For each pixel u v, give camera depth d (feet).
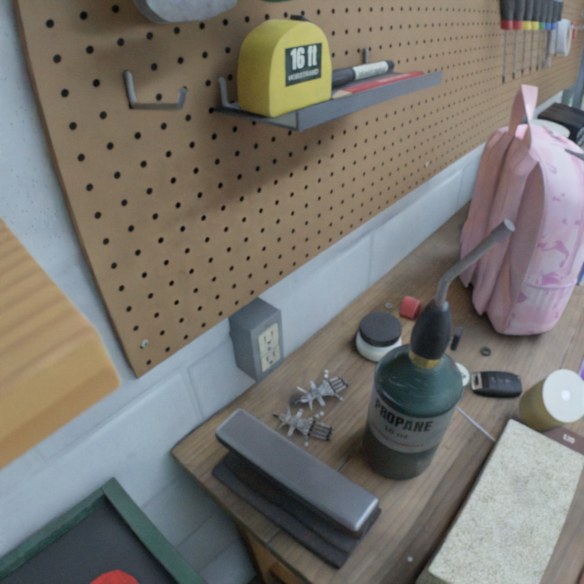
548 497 1.335
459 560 1.205
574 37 3.833
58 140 0.894
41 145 0.926
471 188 3.536
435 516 1.529
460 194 3.366
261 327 1.731
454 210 3.400
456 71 2.269
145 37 0.933
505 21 2.211
